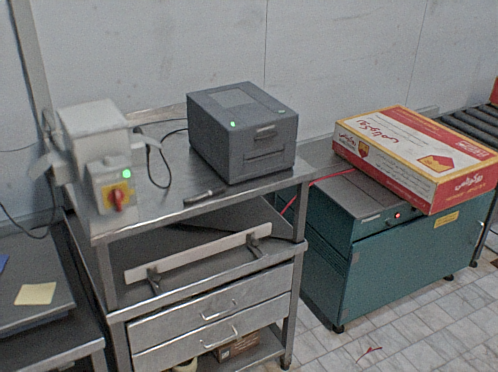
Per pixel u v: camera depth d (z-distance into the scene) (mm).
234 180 1551
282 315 1960
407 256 2265
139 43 1967
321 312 2496
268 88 2382
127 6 1874
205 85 2207
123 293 1618
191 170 1638
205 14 2040
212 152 1605
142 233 1879
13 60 1777
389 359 2261
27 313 1520
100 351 1584
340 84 2594
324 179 2163
